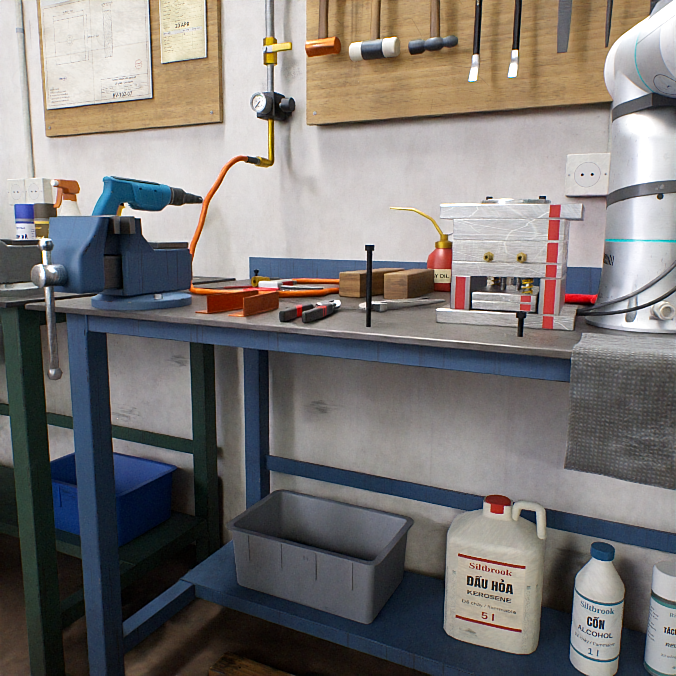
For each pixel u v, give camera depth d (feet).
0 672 4.547
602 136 4.193
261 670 4.380
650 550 4.439
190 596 4.752
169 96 5.655
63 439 7.070
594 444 2.295
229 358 5.857
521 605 3.919
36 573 4.173
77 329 3.658
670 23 2.379
